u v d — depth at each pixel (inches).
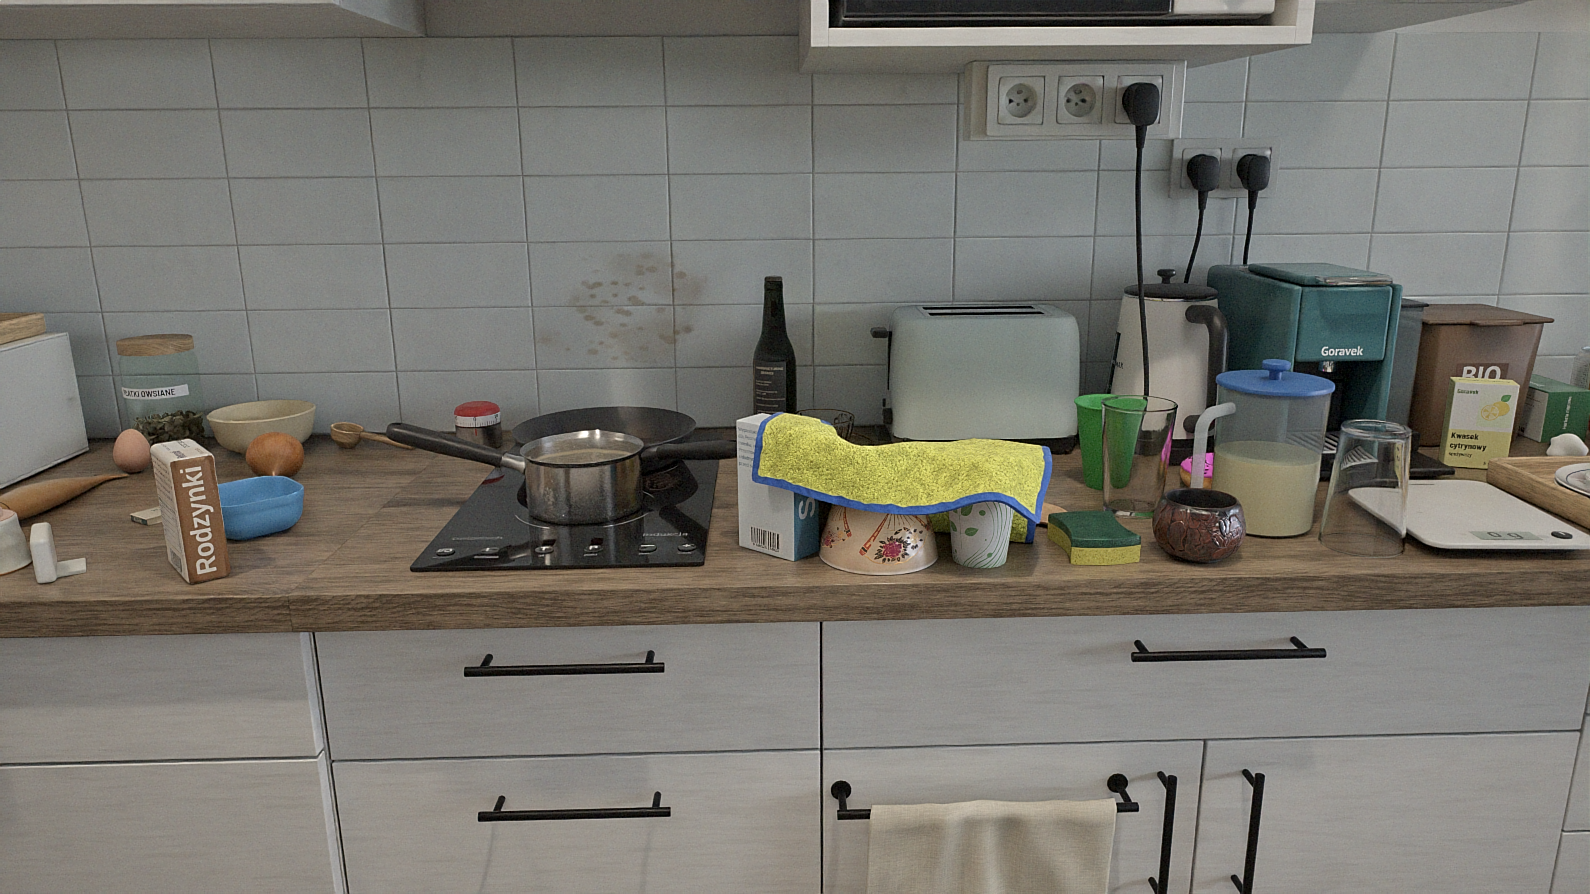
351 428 61.28
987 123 51.84
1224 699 44.40
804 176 60.50
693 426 57.25
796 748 44.66
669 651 43.06
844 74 59.19
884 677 43.65
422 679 43.02
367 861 45.02
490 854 45.13
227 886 44.21
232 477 55.20
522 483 53.08
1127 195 61.34
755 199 60.73
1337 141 60.96
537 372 62.84
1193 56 50.11
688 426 58.36
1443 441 55.73
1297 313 51.65
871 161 60.41
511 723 43.63
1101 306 62.91
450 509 49.92
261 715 42.33
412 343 62.15
